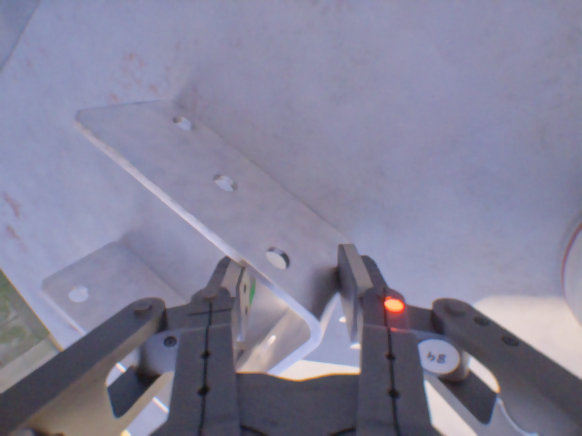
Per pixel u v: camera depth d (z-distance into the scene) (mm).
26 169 250
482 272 144
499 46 111
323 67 136
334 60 133
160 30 159
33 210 269
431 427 51
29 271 316
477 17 110
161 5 154
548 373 66
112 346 77
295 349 124
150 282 230
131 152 124
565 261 122
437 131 129
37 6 183
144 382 90
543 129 115
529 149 119
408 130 133
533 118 115
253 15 139
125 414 81
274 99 150
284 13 134
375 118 136
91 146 211
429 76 122
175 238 214
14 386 66
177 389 59
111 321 86
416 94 127
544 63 108
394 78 127
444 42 117
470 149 127
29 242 293
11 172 260
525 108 115
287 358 127
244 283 112
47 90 207
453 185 134
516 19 107
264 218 138
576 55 104
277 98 149
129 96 183
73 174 230
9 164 257
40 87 208
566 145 114
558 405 59
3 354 1992
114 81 183
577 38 103
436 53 119
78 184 232
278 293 115
